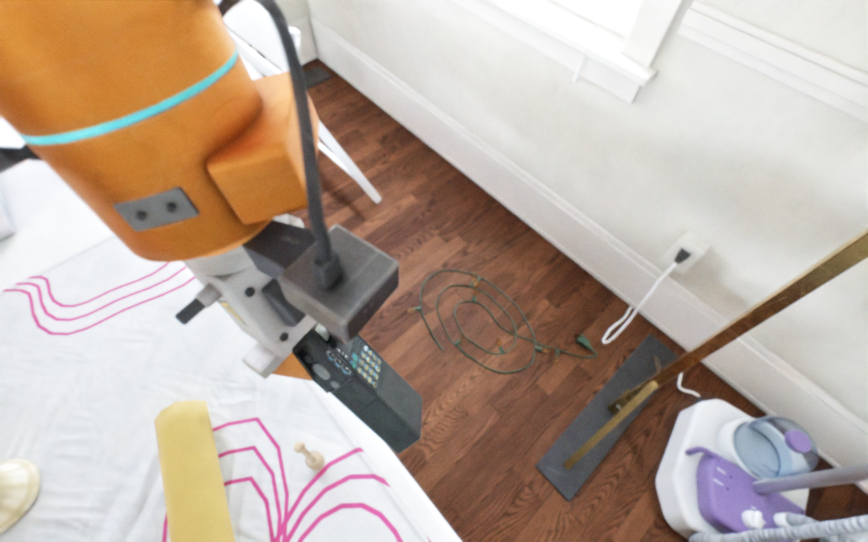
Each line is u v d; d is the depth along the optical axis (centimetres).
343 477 53.6
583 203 143.5
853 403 110.3
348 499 52.3
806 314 106.7
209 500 47.6
